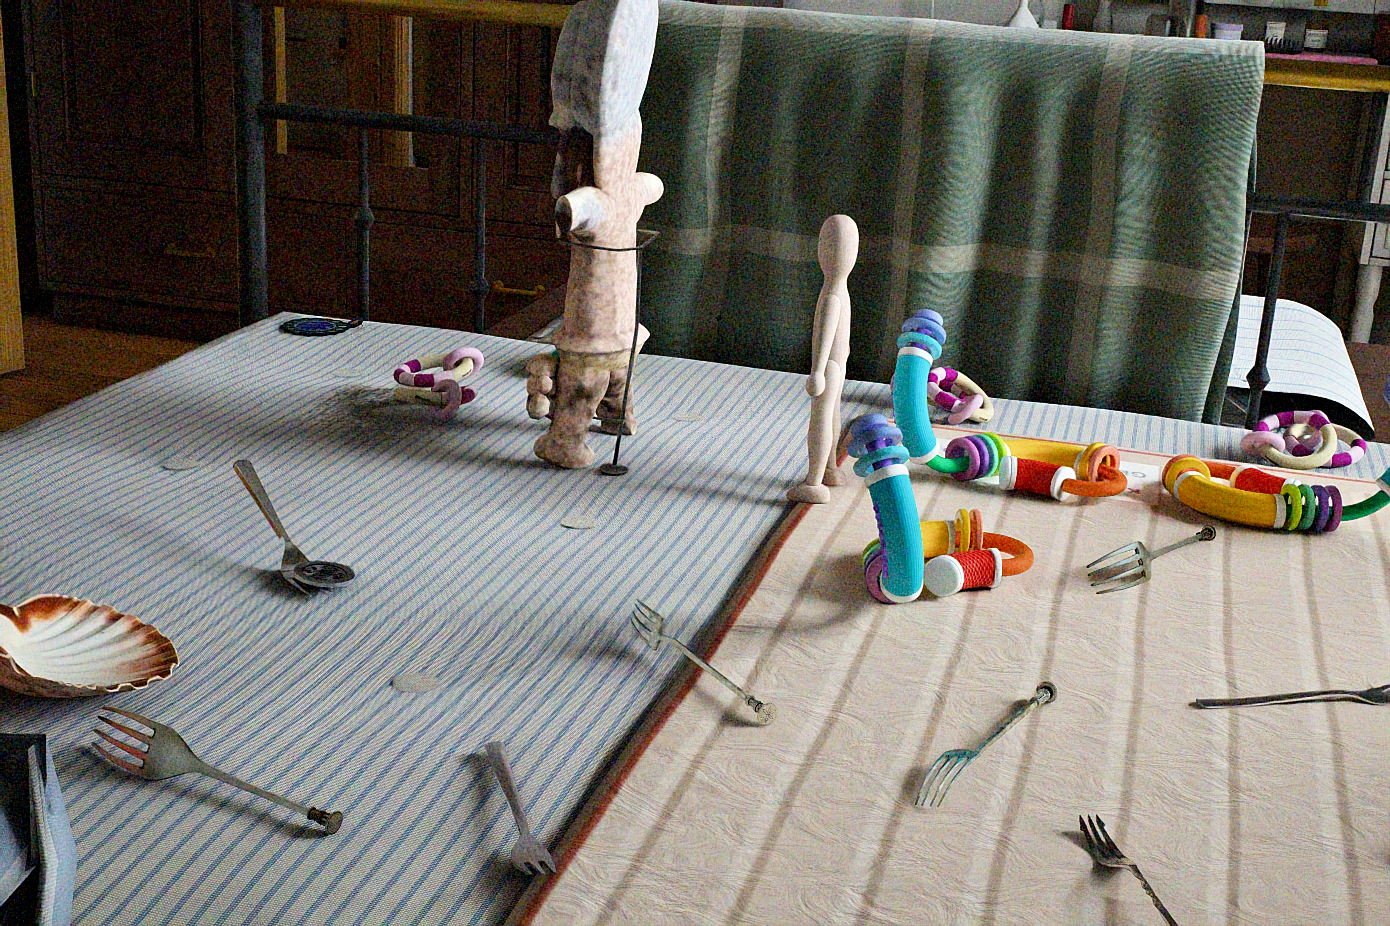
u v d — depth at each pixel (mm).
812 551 1270
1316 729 1040
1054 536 1331
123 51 3680
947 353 1758
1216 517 1384
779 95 1724
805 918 820
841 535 1304
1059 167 1678
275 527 1206
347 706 1013
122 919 803
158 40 3652
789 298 1774
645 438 1518
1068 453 1456
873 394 1693
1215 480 1480
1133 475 1482
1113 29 3711
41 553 1200
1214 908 847
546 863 843
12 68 3901
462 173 3560
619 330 1424
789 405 1647
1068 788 954
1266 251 3267
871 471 1120
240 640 1088
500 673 1066
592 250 1396
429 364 1603
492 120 3511
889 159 1720
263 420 1516
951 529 1261
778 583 1208
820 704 1034
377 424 1515
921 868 867
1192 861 888
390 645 1095
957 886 853
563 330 1427
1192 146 1633
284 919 804
